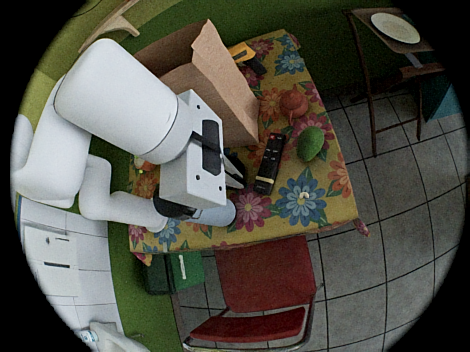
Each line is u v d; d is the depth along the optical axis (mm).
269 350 366
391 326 750
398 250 925
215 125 270
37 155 111
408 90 1124
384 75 1139
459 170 809
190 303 1330
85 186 437
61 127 131
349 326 888
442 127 940
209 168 246
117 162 1242
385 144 1134
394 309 794
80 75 97
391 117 1152
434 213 863
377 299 880
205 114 280
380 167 1116
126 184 1280
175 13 685
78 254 770
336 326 924
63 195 140
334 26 807
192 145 234
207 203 263
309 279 720
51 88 734
